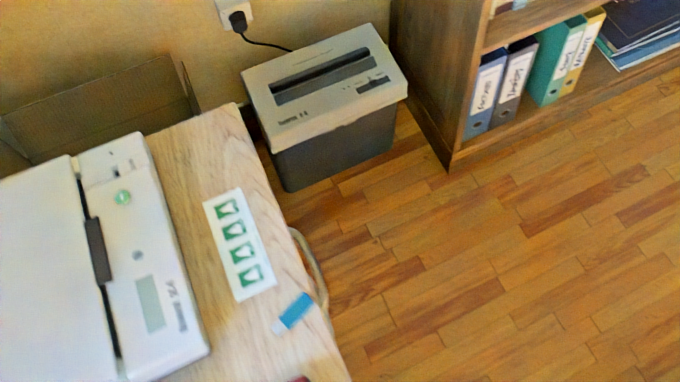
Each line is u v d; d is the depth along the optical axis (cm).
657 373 138.8
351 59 149.1
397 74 147.7
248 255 78.7
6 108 136.6
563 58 153.3
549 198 163.0
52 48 130.5
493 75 144.2
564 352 141.5
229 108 91.6
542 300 148.1
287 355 72.1
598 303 147.6
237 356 72.1
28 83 134.3
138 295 70.7
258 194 83.7
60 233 73.7
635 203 161.9
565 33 146.2
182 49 147.6
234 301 75.7
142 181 78.9
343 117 145.1
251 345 72.8
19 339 66.9
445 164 166.2
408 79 173.6
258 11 149.8
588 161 169.0
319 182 166.2
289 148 146.5
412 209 161.6
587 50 157.3
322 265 153.4
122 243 74.3
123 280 71.8
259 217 81.8
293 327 73.9
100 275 70.8
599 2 138.8
